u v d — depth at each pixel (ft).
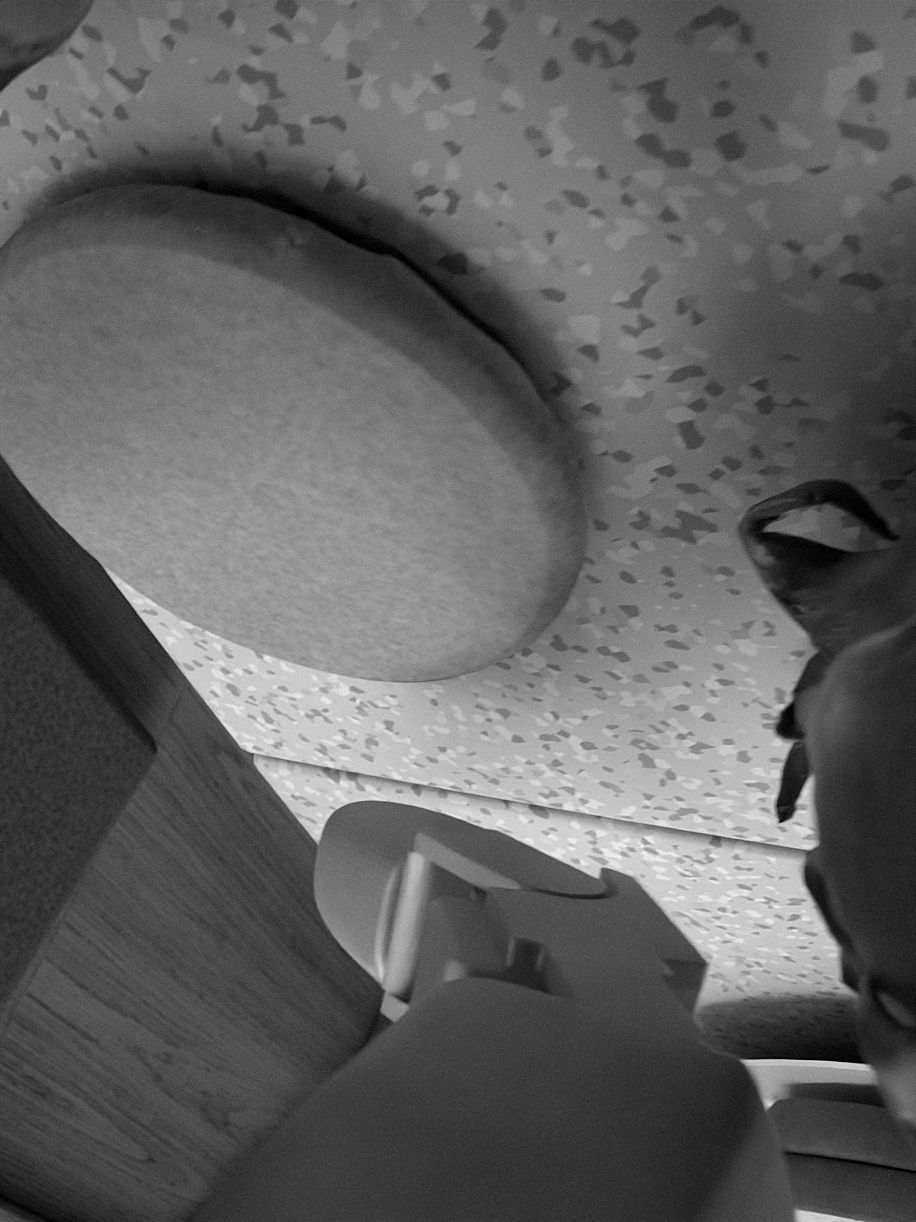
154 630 0.786
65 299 0.478
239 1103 3.562
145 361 0.494
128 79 0.433
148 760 2.872
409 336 0.437
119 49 0.422
